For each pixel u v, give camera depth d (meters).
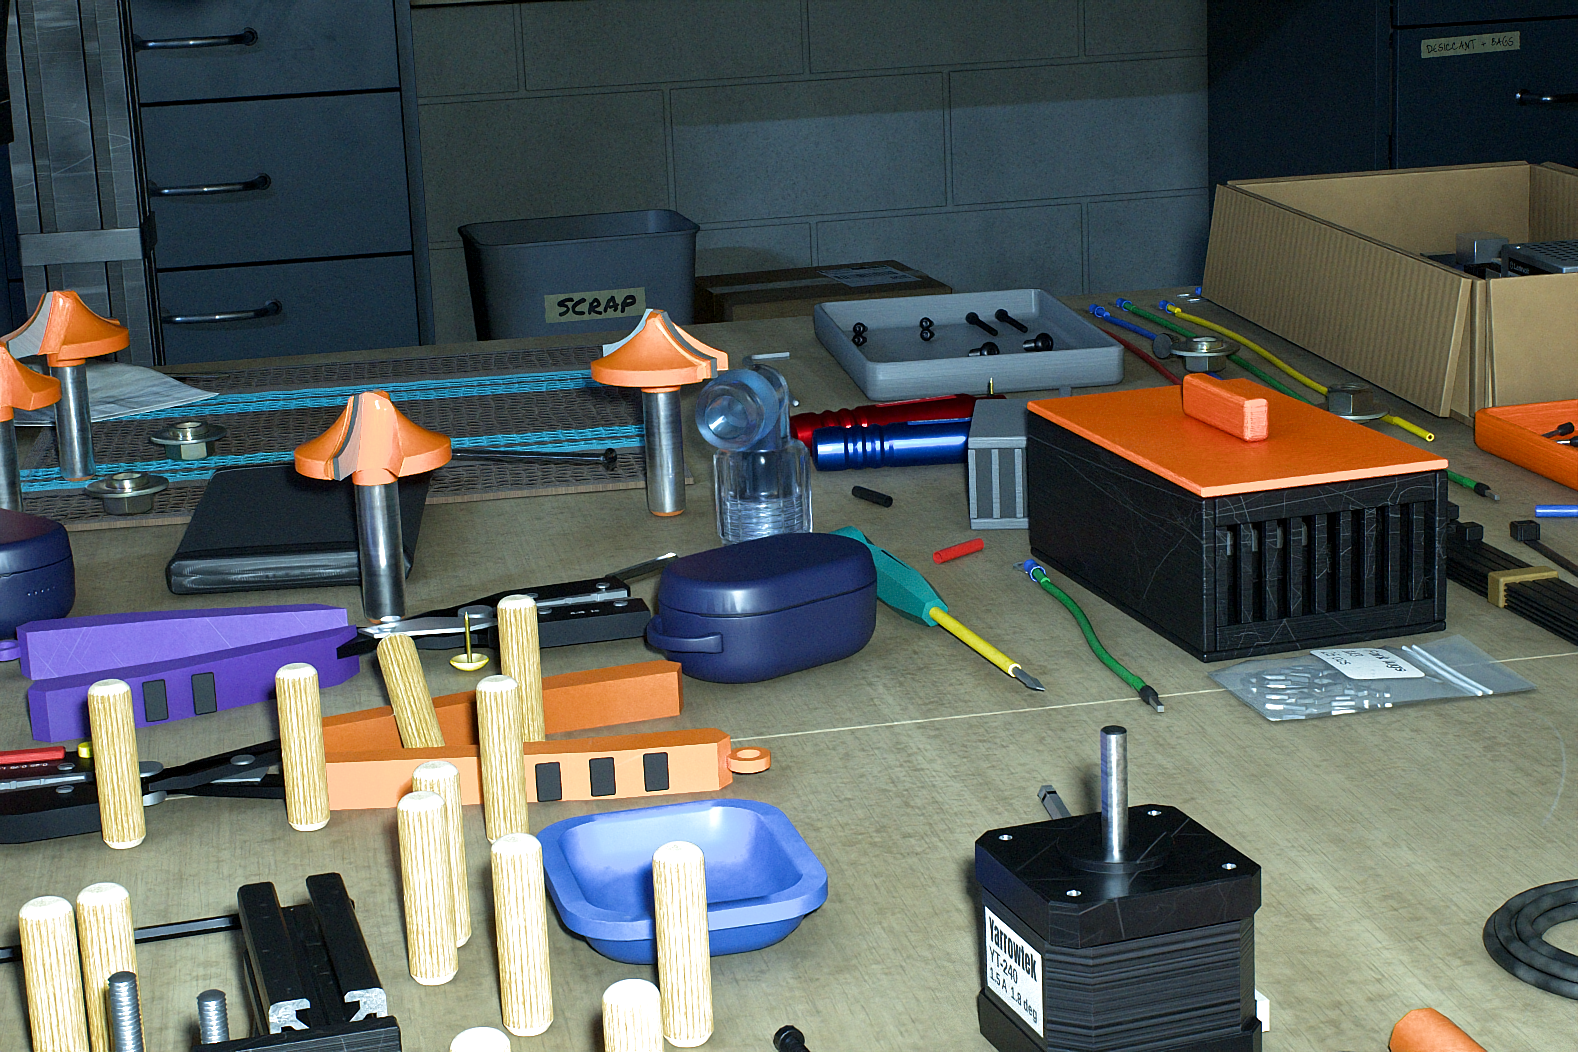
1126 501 0.810
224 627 0.811
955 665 0.780
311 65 3.257
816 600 0.771
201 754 0.734
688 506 0.972
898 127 4.090
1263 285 1.218
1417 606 0.787
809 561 0.777
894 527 0.931
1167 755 0.700
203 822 0.684
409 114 3.310
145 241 1.441
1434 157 3.542
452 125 3.969
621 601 0.817
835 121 4.071
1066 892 0.510
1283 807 0.661
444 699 0.731
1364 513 0.776
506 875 0.546
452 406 1.143
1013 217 4.154
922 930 0.599
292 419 1.131
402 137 3.295
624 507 0.974
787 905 0.581
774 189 4.077
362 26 3.257
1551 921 0.584
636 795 0.688
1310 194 1.294
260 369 1.238
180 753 0.736
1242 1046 0.521
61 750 0.705
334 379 1.208
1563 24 3.533
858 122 4.078
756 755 0.695
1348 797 0.666
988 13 4.076
